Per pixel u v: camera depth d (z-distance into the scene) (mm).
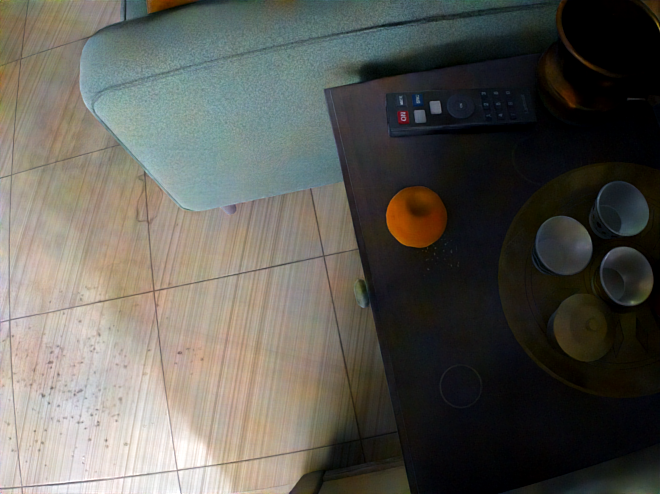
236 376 1064
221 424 1036
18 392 1075
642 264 481
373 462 984
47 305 1134
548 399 491
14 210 1215
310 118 746
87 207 1202
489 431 486
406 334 520
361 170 576
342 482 876
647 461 495
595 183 552
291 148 823
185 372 1072
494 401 494
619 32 503
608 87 476
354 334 1077
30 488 1008
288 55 612
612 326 459
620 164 542
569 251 519
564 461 471
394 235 522
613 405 484
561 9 466
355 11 598
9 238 1194
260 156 823
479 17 610
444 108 569
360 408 1031
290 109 711
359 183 572
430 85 605
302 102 698
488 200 557
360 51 623
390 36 613
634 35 488
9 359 1099
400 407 500
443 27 613
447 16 603
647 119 577
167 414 1047
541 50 675
